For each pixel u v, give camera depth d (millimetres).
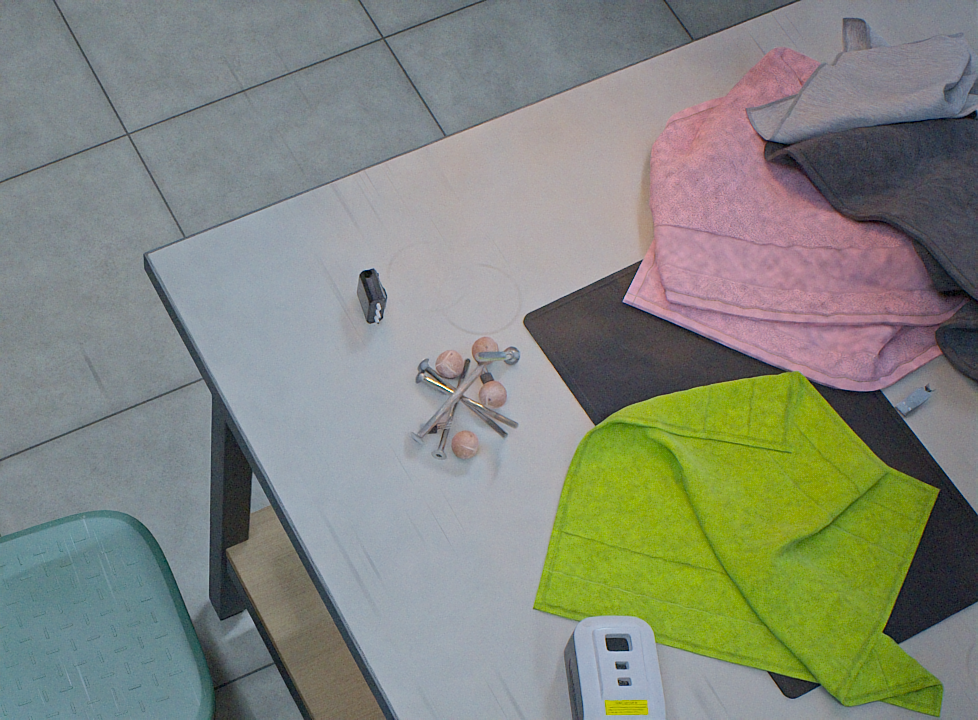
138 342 2574
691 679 1571
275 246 1746
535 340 1704
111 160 2698
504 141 1795
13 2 2815
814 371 1683
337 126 2722
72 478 2489
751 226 1723
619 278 1728
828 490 1626
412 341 1705
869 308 1699
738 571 1591
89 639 1912
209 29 2794
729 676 1572
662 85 1822
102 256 2631
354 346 1702
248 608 2223
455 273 1734
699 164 1729
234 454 2006
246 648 2390
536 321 1709
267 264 1738
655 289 1718
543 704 1562
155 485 2485
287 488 1644
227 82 2754
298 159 2698
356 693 2136
